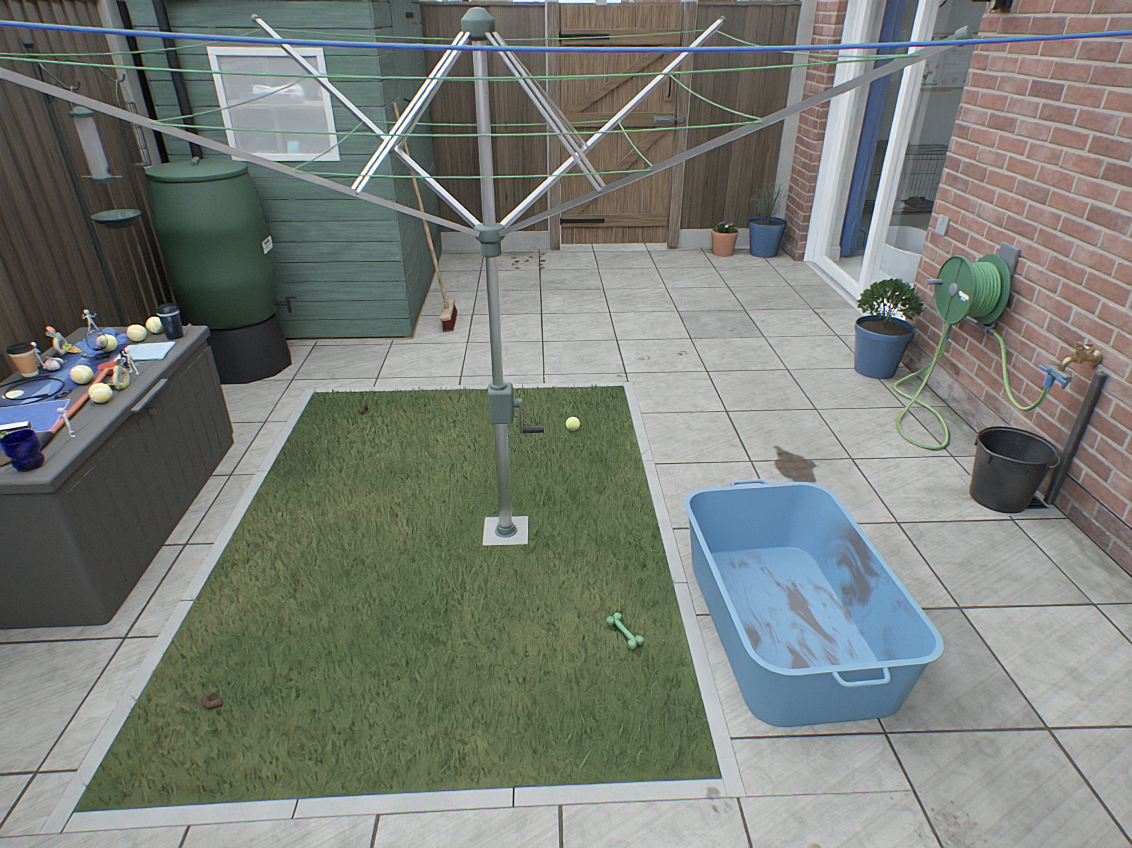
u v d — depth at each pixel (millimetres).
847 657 2237
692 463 3199
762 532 2650
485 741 1985
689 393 3776
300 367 4053
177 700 2108
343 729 2018
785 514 2631
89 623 2355
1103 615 2411
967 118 3458
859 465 3186
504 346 4302
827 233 5518
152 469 2640
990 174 3294
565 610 2413
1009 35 3160
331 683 2156
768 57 5415
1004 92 3196
